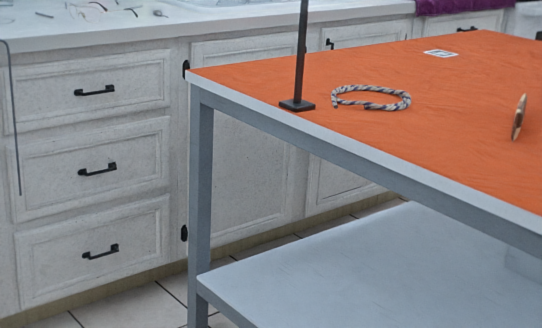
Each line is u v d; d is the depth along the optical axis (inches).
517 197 45.01
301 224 109.48
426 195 49.74
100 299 89.24
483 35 97.23
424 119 59.57
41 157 73.95
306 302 74.43
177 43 80.81
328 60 78.23
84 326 83.76
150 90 79.99
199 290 78.49
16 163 72.17
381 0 101.44
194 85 70.98
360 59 79.51
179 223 89.86
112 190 80.84
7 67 68.56
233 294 75.15
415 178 49.72
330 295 75.95
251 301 74.07
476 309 74.86
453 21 112.01
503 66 79.92
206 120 72.10
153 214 86.10
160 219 86.69
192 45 81.45
